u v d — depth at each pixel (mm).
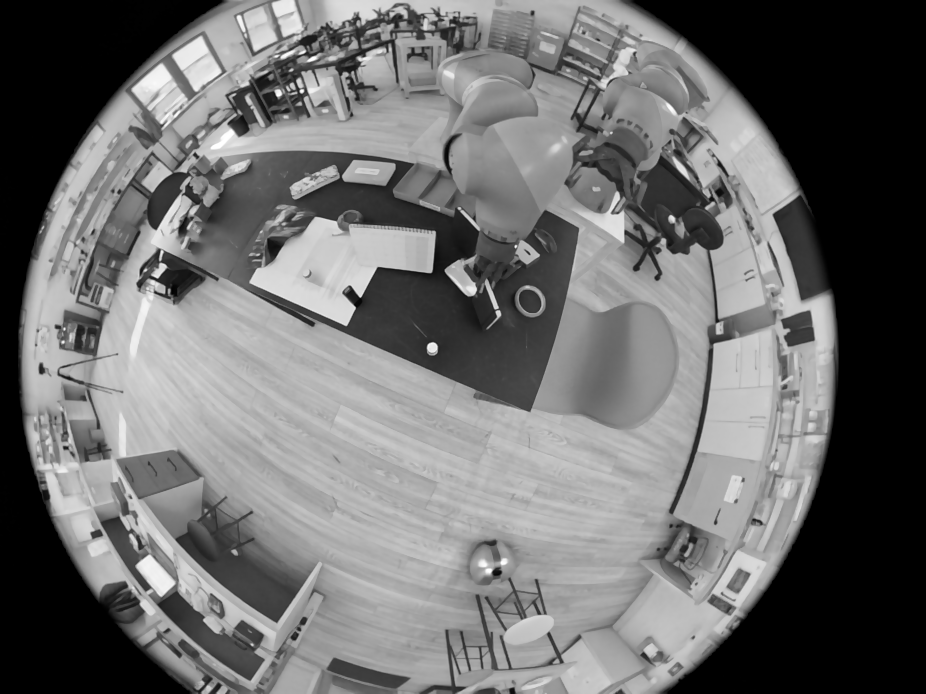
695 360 1373
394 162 730
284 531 1245
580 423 1333
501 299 661
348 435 1335
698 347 1388
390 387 1368
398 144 1612
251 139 1733
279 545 1227
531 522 1257
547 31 1070
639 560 1148
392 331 651
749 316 930
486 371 637
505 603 1162
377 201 705
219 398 1358
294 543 1234
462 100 291
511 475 1301
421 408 1353
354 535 1253
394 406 1355
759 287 718
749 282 859
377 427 1341
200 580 507
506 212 297
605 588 1130
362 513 1275
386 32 965
